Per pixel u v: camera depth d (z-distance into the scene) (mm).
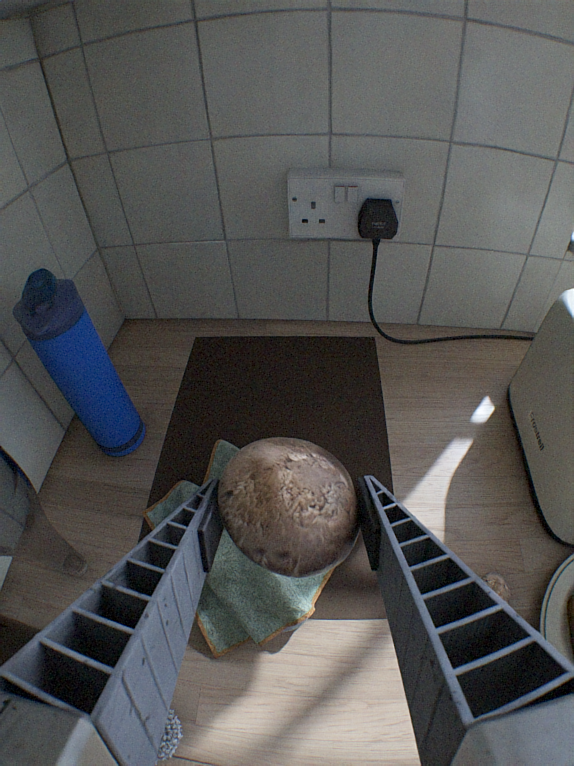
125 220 542
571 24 276
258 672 324
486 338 620
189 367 602
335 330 645
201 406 549
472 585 71
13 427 413
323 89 391
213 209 523
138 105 411
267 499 109
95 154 463
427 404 535
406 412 528
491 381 557
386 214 448
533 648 51
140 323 684
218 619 350
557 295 562
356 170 456
